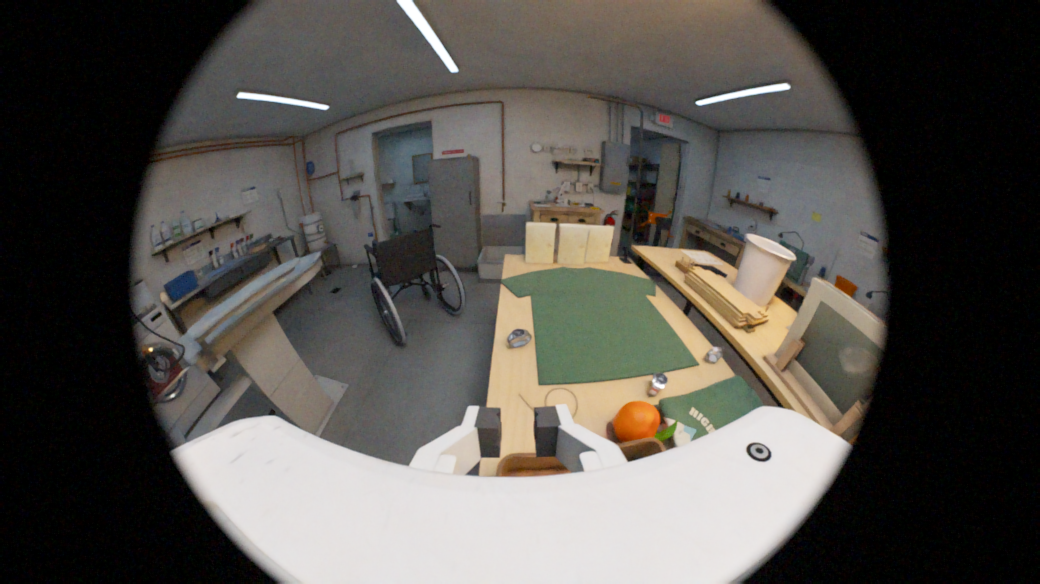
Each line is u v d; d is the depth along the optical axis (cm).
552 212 246.3
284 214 218.0
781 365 29.6
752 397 30.1
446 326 195.6
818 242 84.4
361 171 258.2
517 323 73.6
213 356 32.8
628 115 216.3
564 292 90.3
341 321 192.6
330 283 268.8
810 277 96.9
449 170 232.5
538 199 279.3
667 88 141.6
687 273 87.0
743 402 29.9
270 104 93.5
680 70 101.0
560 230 109.3
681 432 29.0
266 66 48.8
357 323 192.1
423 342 175.4
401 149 409.2
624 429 32.2
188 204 67.1
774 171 127.3
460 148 249.3
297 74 77.2
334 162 247.8
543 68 155.1
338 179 261.2
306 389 88.6
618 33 81.3
